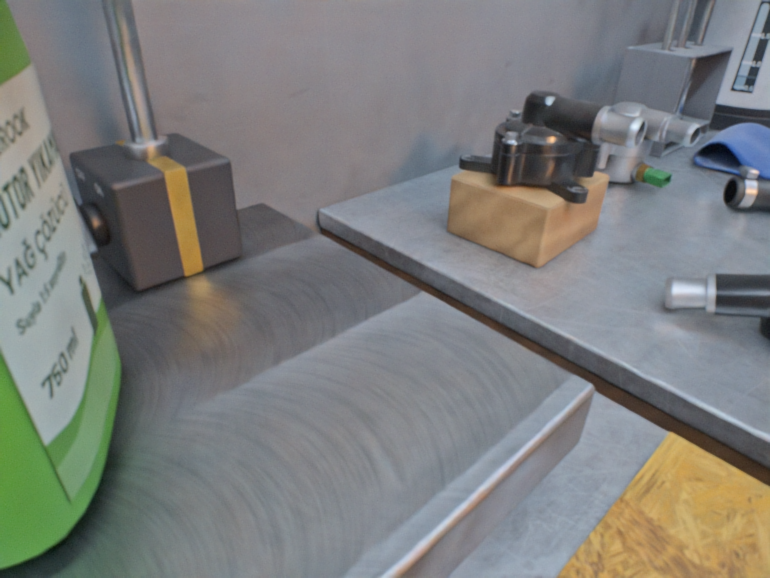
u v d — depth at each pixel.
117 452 0.170
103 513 0.151
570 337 0.307
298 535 0.148
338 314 0.241
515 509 0.208
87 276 0.166
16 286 0.116
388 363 0.212
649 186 0.522
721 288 0.307
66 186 0.159
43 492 0.129
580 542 0.196
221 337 0.224
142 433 0.178
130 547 0.143
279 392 0.197
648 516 0.205
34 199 0.129
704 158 0.596
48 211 0.138
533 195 0.368
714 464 0.228
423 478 0.166
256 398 0.194
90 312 0.163
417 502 0.158
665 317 0.326
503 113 0.593
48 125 0.149
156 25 0.312
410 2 0.438
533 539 0.197
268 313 0.240
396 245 0.398
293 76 0.390
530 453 0.178
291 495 0.159
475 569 0.187
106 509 0.153
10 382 0.116
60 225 0.146
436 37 0.475
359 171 0.475
